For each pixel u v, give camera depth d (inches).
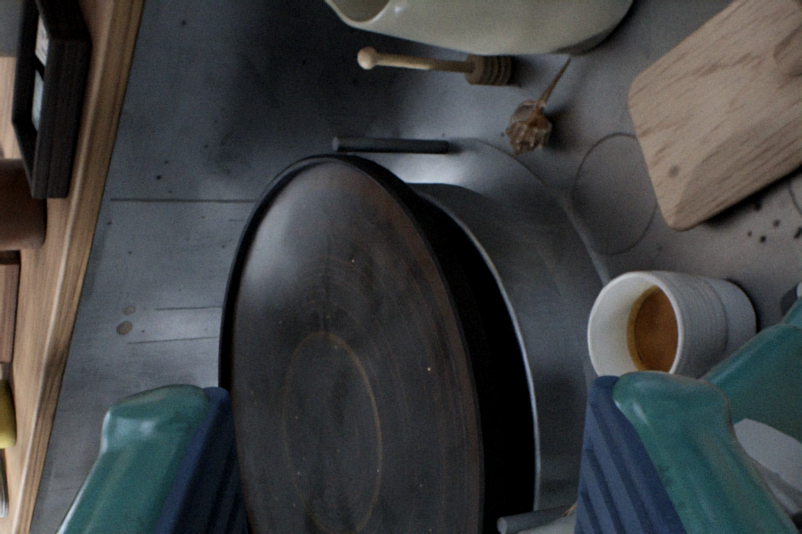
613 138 21.62
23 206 31.12
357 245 24.91
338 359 26.65
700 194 19.06
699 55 18.78
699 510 3.05
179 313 36.45
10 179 30.93
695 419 3.53
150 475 3.43
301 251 27.78
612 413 3.67
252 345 31.84
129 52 24.37
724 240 19.36
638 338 20.02
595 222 22.45
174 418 3.75
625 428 3.56
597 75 21.80
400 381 23.92
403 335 23.51
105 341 36.50
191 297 35.78
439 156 27.22
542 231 23.80
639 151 21.00
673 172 19.51
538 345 22.60
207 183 30.53
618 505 3.48
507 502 22.33
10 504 46.96
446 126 27.06
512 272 23.18
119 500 3.31
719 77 18.48
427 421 23.07
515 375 22.69
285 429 30.39
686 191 19.31
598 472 3.86
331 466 27.89
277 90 27.97
